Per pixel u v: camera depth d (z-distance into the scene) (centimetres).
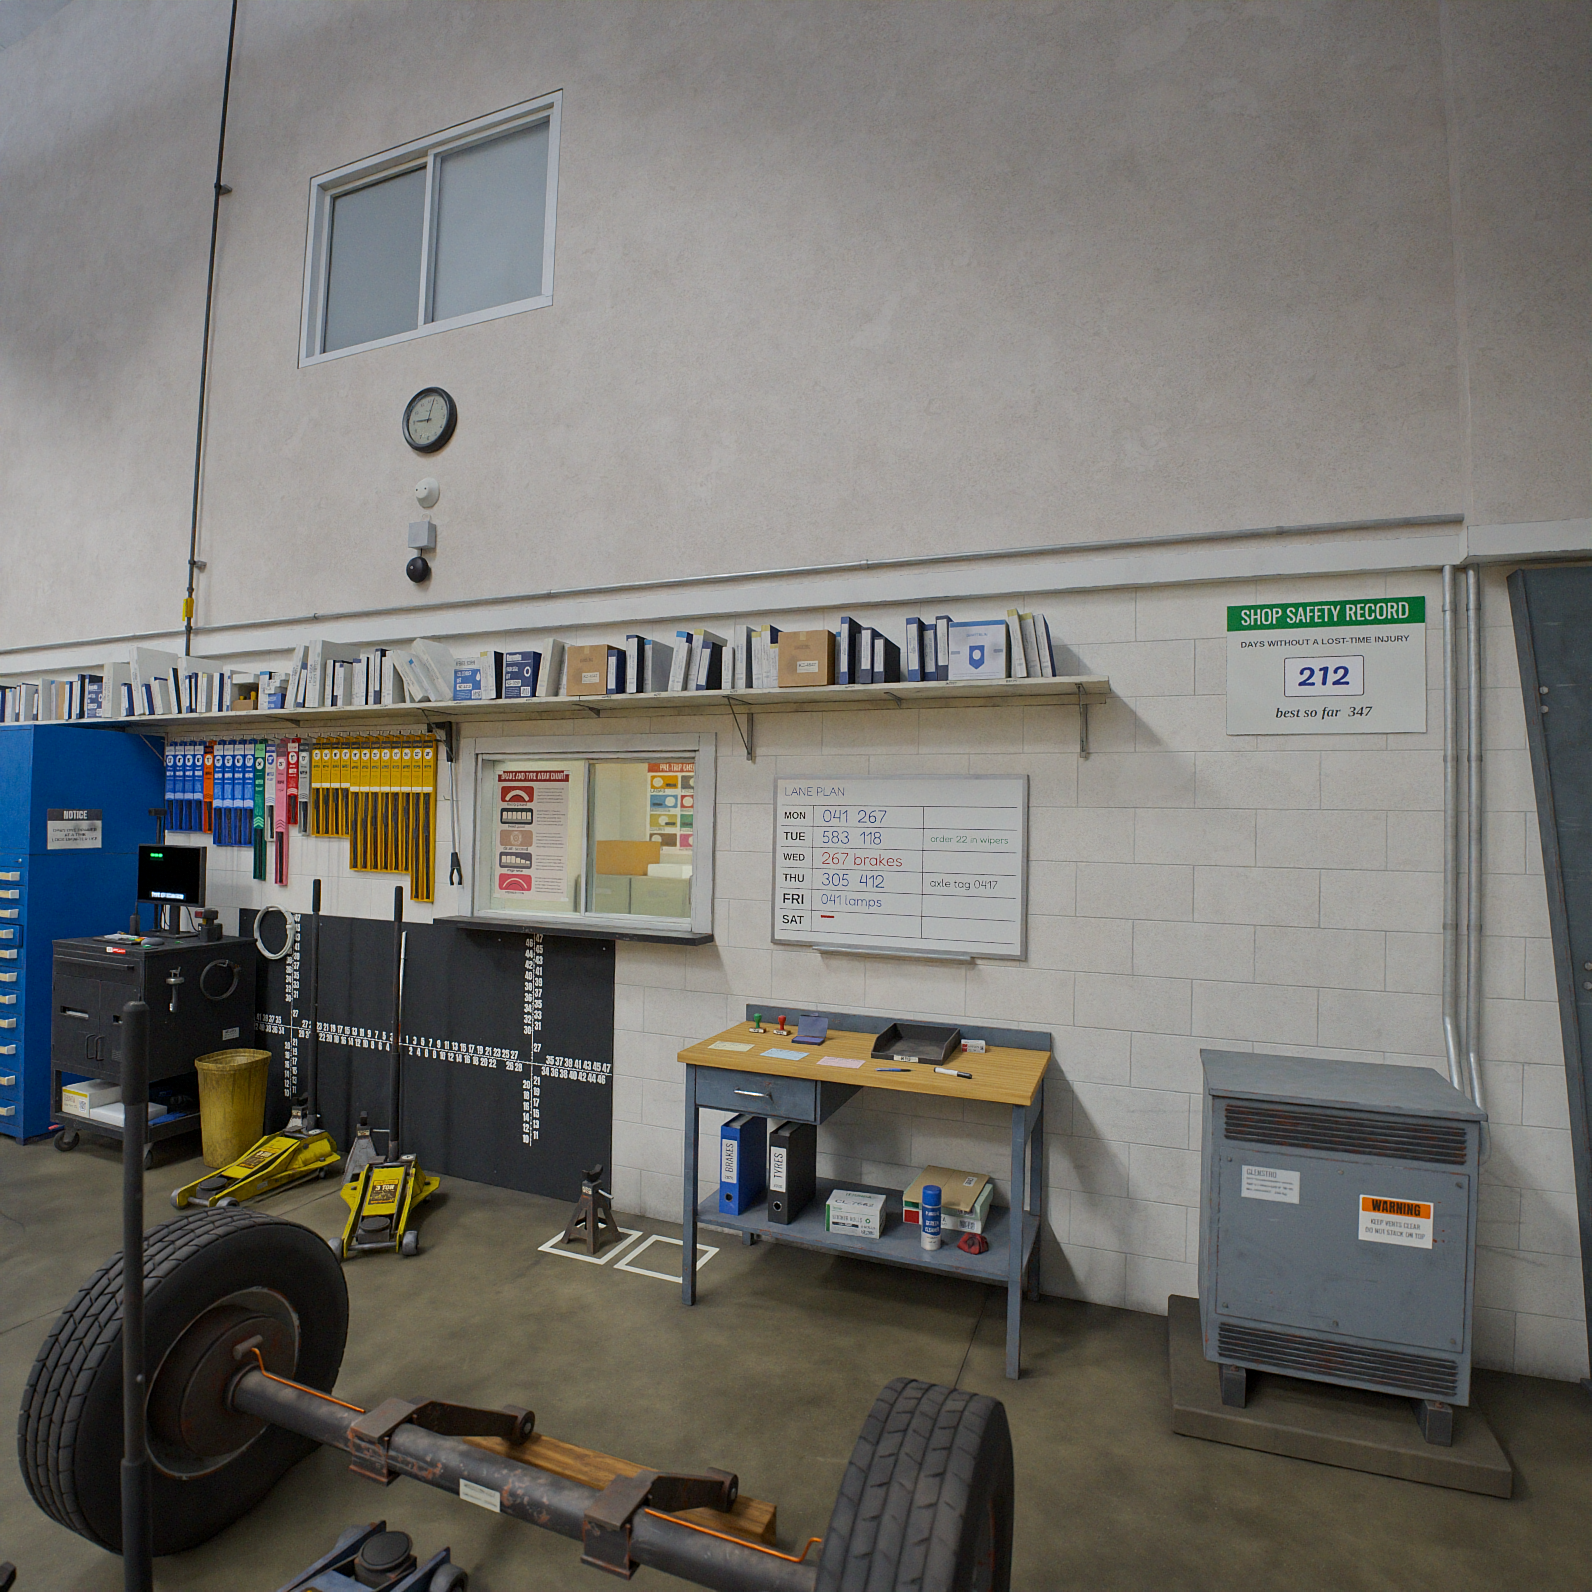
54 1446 178.6
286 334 494.9
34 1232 356.3
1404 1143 242.8
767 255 387.9
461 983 435.8
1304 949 307.7
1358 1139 246.9
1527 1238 280.8
